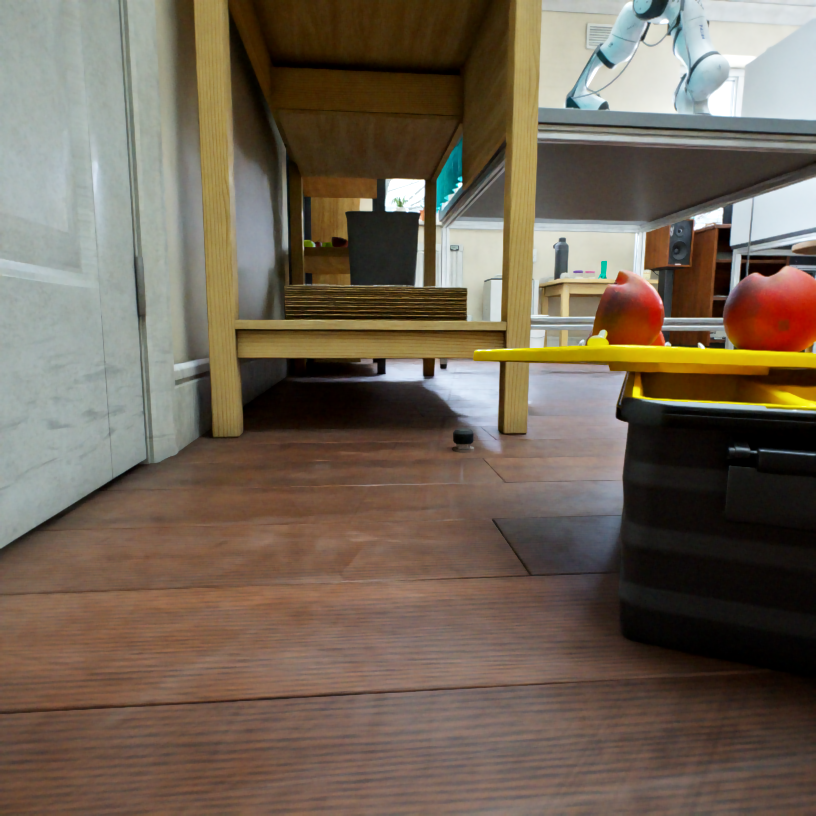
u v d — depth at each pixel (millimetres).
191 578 418
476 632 346
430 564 445
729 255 4092
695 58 1857
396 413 1225
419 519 549
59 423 537
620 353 358
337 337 950
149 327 746
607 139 1327
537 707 277
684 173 1717
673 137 1349
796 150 1397
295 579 417
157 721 266
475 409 1291
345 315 993
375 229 1793
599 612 371
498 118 1108
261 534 507
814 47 2841
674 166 1644
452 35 1307
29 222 497
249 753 247
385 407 1315
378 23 1257
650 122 1322
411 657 319
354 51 1385
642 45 3830
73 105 584
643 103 3884
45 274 520
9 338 461
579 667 311
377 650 326
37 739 254
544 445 898
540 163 1621
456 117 1478
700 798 224
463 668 309
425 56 1409
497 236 3919
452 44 1348
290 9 1204
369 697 284
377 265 1814
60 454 538
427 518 552
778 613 301
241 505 589
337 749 249
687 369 449
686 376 562
